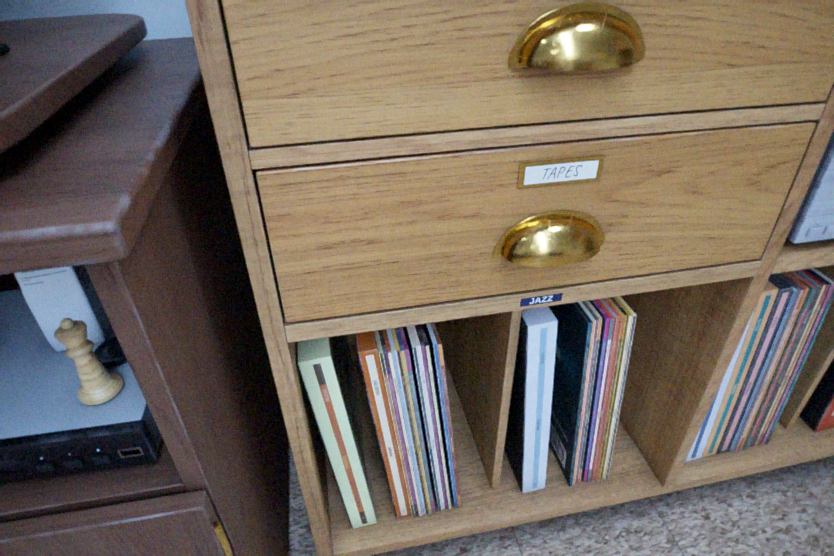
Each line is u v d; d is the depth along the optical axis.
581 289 0.499
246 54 0.329
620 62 0.353
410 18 0.336
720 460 0.783
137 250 0.293
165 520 0.358
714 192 0.464
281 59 0.335
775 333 0.650
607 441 0.713
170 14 0.680
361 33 0.335
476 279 0.467
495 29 0.350
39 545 0.348
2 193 0.265
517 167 0.412
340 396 0.559
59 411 0.371
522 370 0.612
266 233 0.413
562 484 0.757
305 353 0.531
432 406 0.602
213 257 0.483
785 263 0.535
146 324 0.293
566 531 0.783
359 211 0.407
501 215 0.434
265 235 0.405
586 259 0.447
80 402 0.378
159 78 0.452
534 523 0.794
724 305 0.586
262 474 0.586
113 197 0.258
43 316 0.400
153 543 0.370
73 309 0.406
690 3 0.365
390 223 0.418
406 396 0.581
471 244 0.445
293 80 0.343
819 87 0.424
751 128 0.434
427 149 0.390
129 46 0.470
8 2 0.637
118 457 0.370
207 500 0.371
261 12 0.318
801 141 0.451
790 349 0.678
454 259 0.450
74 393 0.385
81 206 0.251
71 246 0.239
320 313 0.455
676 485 0.754
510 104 0.382
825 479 0.841
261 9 0.317
